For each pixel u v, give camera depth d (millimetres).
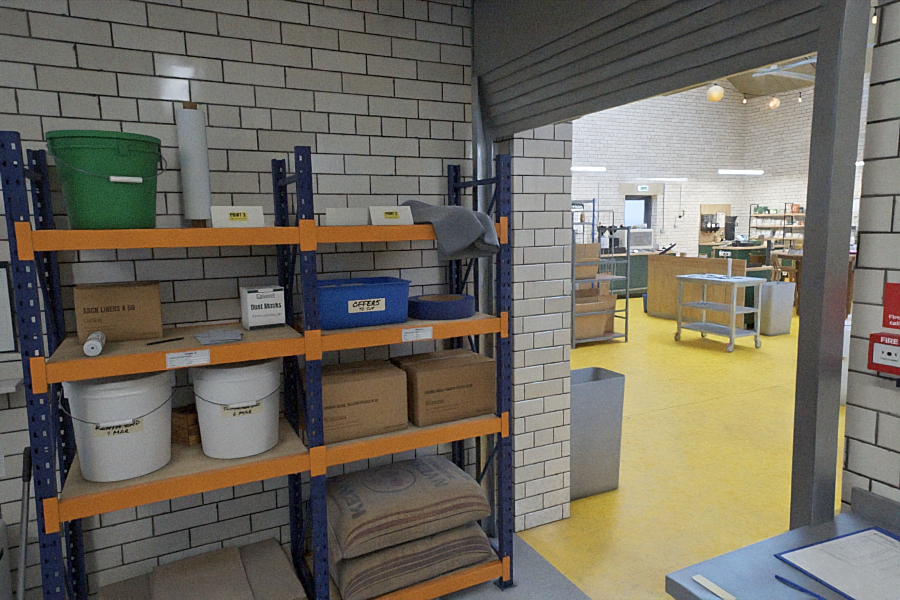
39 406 1829
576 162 14322
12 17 2127
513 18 2483
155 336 2204
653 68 1882
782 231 15731
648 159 15301
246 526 2663
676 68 1802
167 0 2322
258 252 2561
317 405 2207
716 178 16435
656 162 15429
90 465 2022
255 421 2203
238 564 2460
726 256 13921
